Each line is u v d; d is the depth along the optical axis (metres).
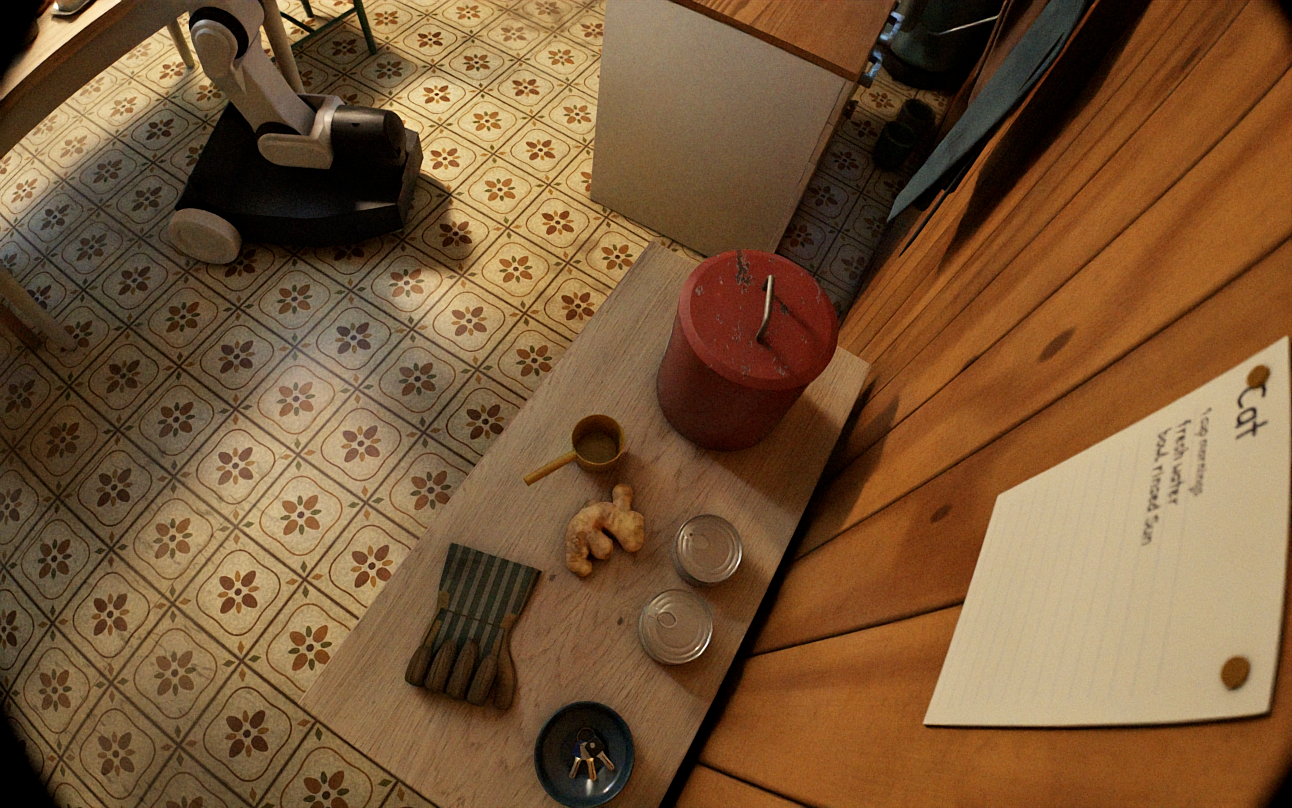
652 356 0.929
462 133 2.143
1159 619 0.211
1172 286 0.323
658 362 0.926
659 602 0.746
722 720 0.719
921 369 0.760
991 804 0.243
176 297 1.718
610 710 0.690
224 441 1.570
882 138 2.316
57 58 1.131
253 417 1.610
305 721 1.333
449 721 0.686
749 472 0.873
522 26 2.440
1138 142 0.464
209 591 1.412
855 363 0.980
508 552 0.777
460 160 2.089
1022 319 0.529
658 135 1.755
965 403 0.551
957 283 0.821
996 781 0.249
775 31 1.385
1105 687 0.219
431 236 1.940
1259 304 0.244
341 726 0.664
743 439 0.842
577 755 0.683
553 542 0.791
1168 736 0.181
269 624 1.406
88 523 1.419
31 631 1.282
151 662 1.320
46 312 1.468
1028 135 0.865
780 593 0.805
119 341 1.632
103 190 1.831
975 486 0.439
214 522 1.481
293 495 1.543
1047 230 0.580
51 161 1.849
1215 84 0.372
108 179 1.852
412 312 1.817
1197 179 0.347
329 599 1.454
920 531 0.489
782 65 1.425
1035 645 0.274
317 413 1.644
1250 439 0.211
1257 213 0.272
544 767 0.667
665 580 0.792
